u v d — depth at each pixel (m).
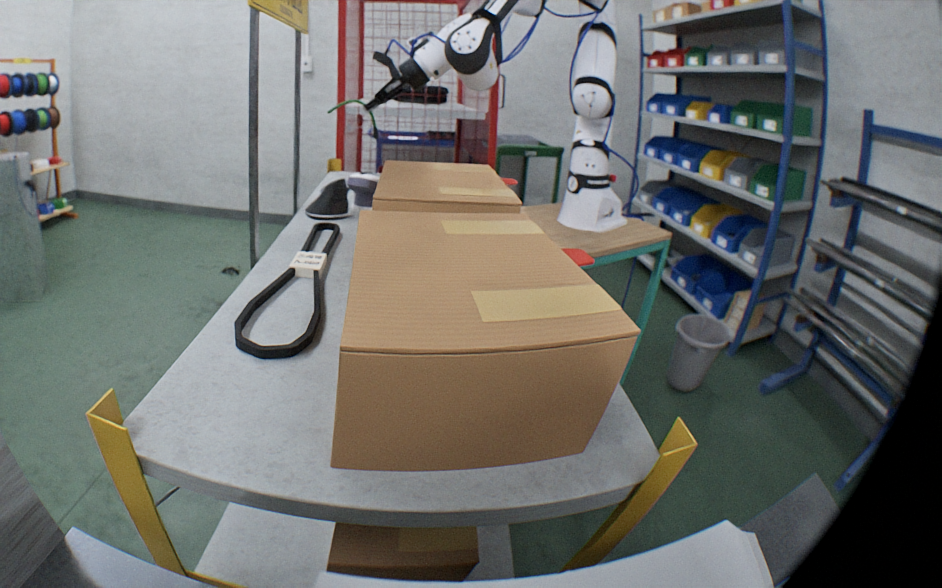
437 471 0.246
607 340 0.213
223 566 0.382
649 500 0.158
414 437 0.244
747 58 1.222
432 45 0.940
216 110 3.630
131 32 3.735
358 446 0.252
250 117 0.655
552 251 0.369
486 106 3.132
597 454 0.216
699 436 0.735
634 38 2.741
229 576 0.363
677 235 2.252
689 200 1.921
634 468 0.183
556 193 2.360
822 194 0.809
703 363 0.939
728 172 1.410
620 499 0.171
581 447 0.223
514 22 2.996
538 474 0.217
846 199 0.548
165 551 0.276
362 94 2.373
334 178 1.301
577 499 0.180
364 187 0.918
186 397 0.341
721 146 1.798
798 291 0.868
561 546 0.583
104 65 3.845
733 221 1.435
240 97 3.567
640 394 1.116
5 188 1.883
